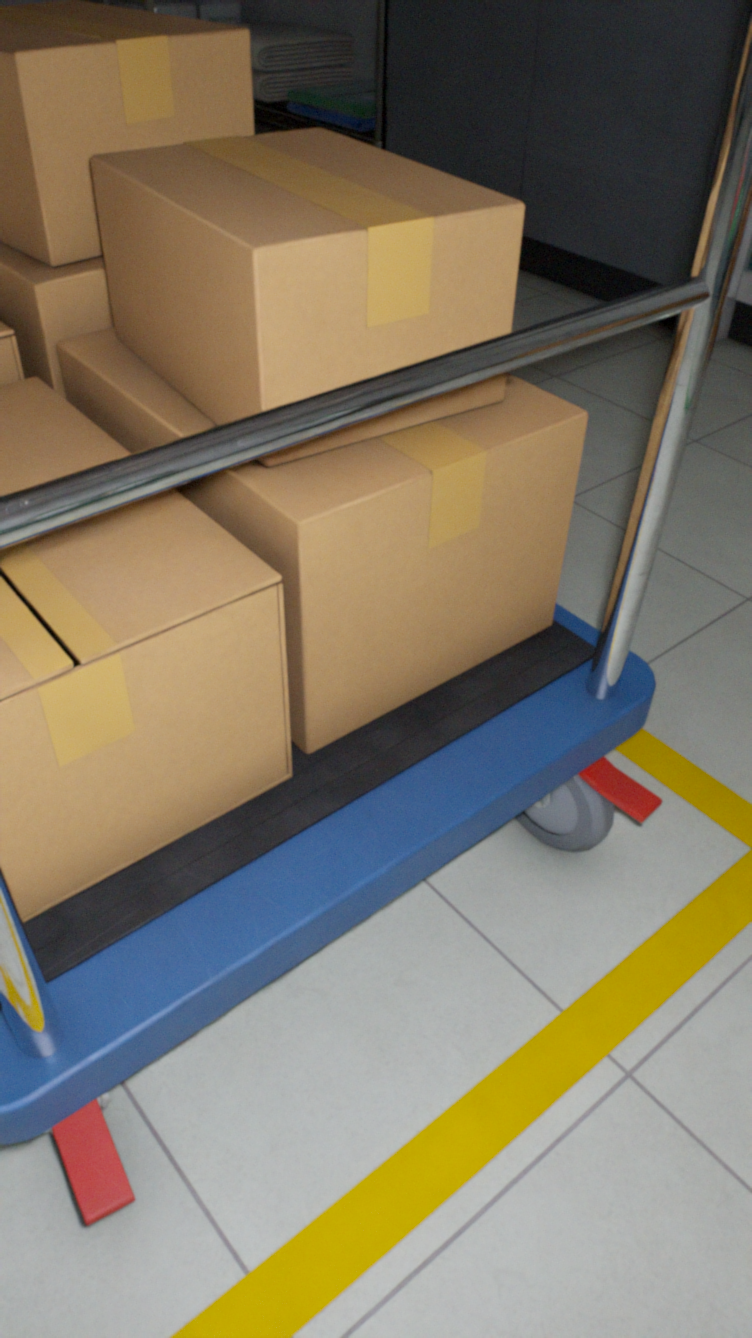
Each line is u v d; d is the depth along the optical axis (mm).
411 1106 709
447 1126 697
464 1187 665
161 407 686
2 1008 496
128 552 589
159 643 539
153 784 598
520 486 692
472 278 624
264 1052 738
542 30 1771
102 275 796
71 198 770
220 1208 650
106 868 611
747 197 513
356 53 2802
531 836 908
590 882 869
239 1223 643
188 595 557
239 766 643
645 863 887
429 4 1947
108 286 750
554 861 886
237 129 843
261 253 532
